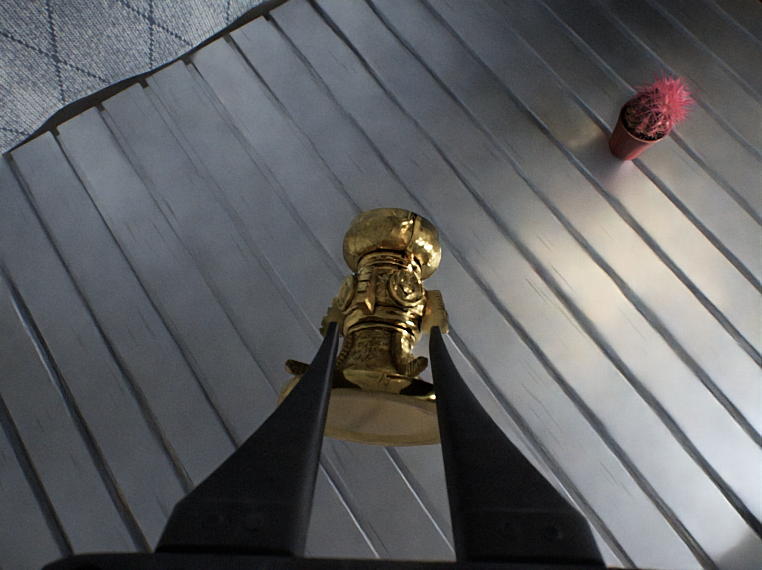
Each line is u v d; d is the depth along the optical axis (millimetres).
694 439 486
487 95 603
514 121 592
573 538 116
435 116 595
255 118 596
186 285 536
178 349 517
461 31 632
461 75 612
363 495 473
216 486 125
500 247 546
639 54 619
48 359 523
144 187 571
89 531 466
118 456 485
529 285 533
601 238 548
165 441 500
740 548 458
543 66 623
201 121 596
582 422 491
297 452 137
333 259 545
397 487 475
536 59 626
